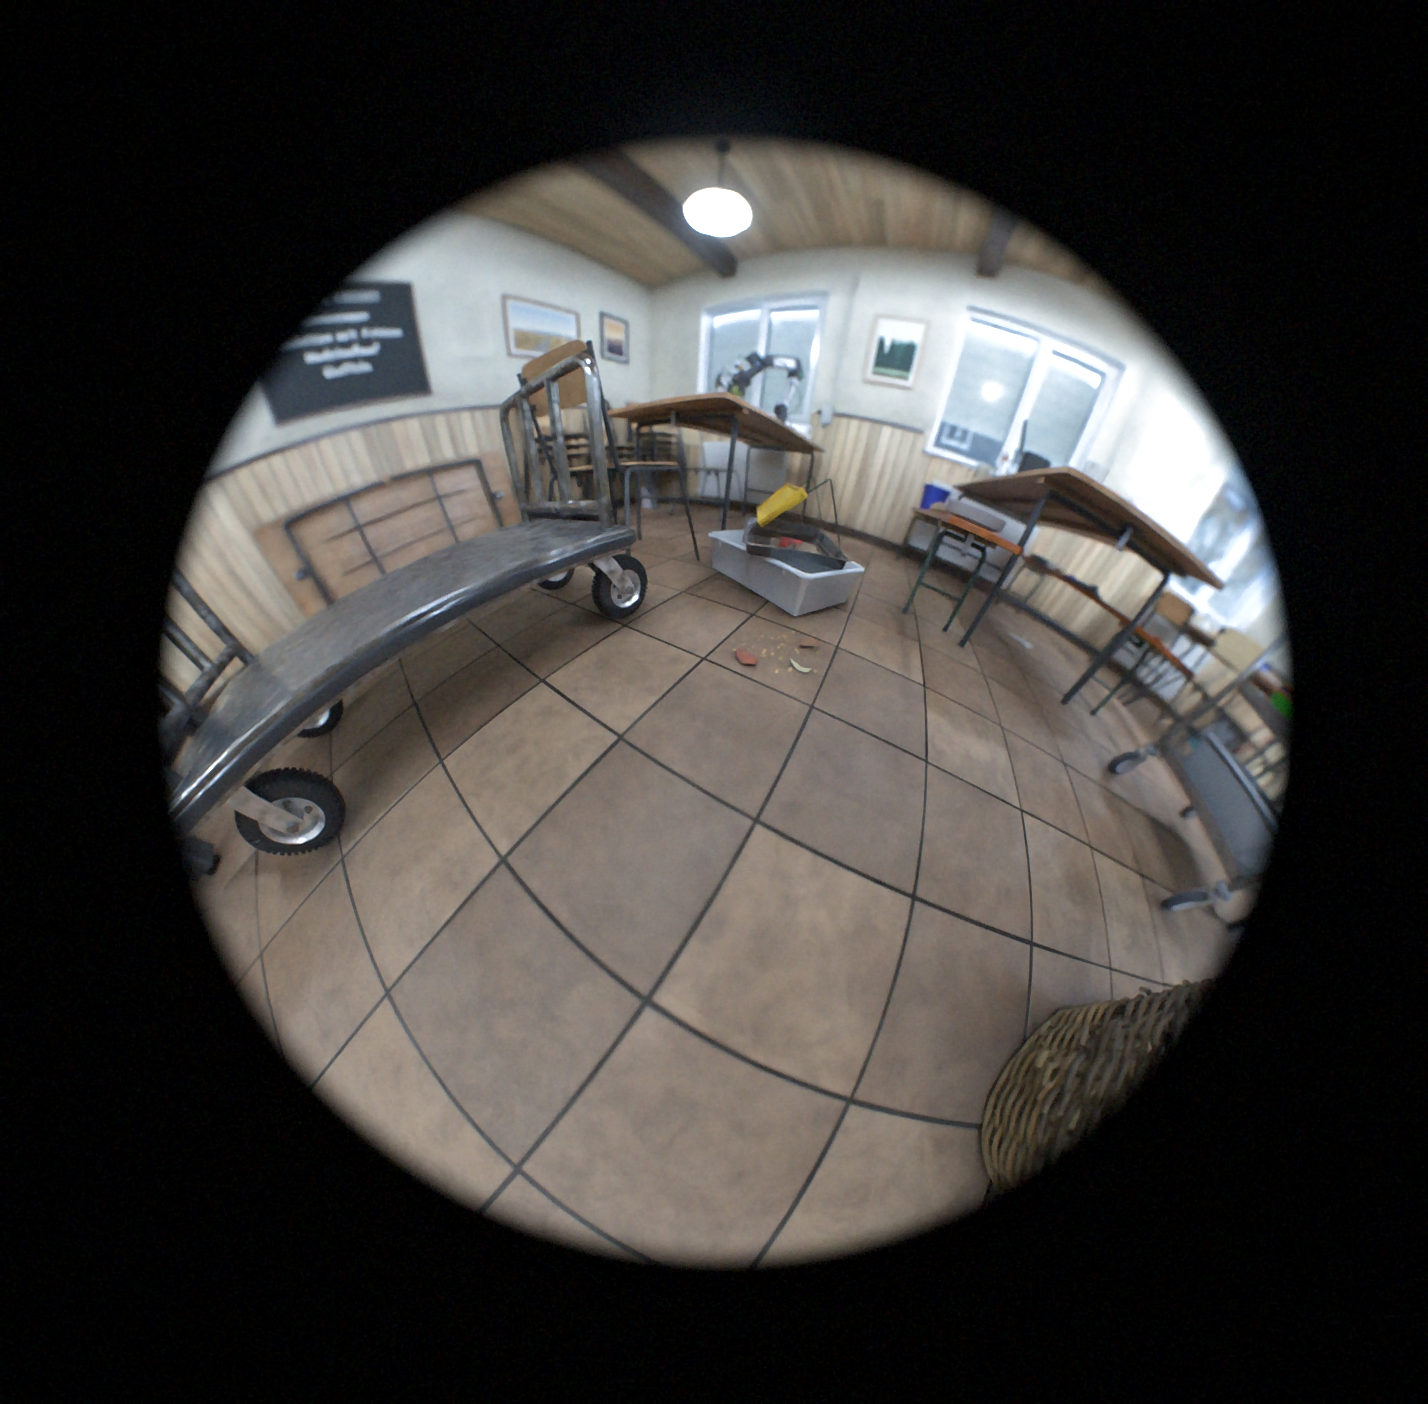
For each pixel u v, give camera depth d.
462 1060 0.111
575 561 0.474
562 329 0.987
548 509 0.605
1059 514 0.642
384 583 0.385
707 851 0.368
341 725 0.394
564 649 0.673
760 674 0.656
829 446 1.787
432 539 1.205
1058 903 0.263
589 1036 0.179
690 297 1.148
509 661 0.627
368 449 0.593
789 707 0.586
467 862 0.293
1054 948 0.210
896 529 1.978
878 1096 0.131
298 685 0.143
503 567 0.377
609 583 0.665
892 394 1.251
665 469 0.797
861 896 0.326
